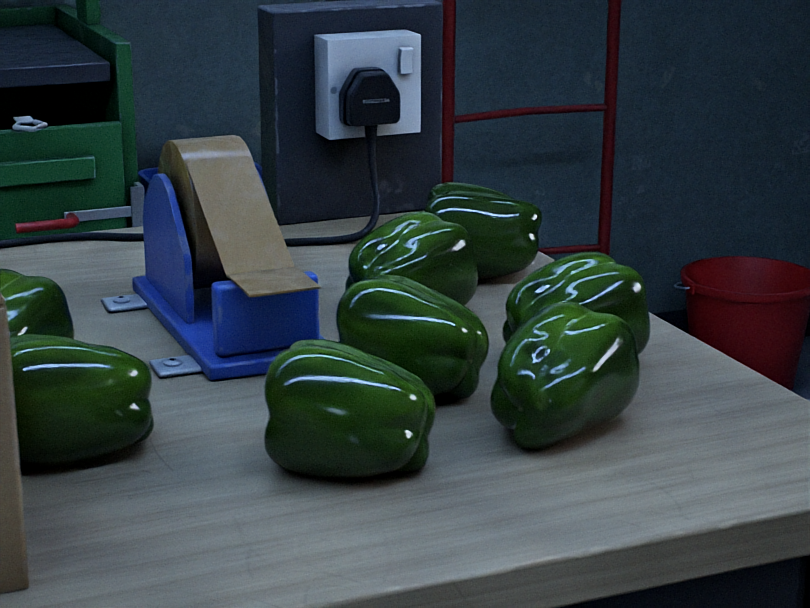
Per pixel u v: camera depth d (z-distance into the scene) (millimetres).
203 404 1016
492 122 3312
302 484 900
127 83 2486
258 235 1095
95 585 786
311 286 1035
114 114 2528
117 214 2512
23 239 1367
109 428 909
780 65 3545
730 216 3609
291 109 1403
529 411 926
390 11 1412
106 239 1384
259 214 1108
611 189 3212
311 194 1433
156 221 1180
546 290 1050
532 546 826
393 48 1386
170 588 783
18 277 1037
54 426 896
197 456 937
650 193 3510
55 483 901
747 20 3479
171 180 1169
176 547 825
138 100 3013
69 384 895
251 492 889
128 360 919
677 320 3634
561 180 3414
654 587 870
